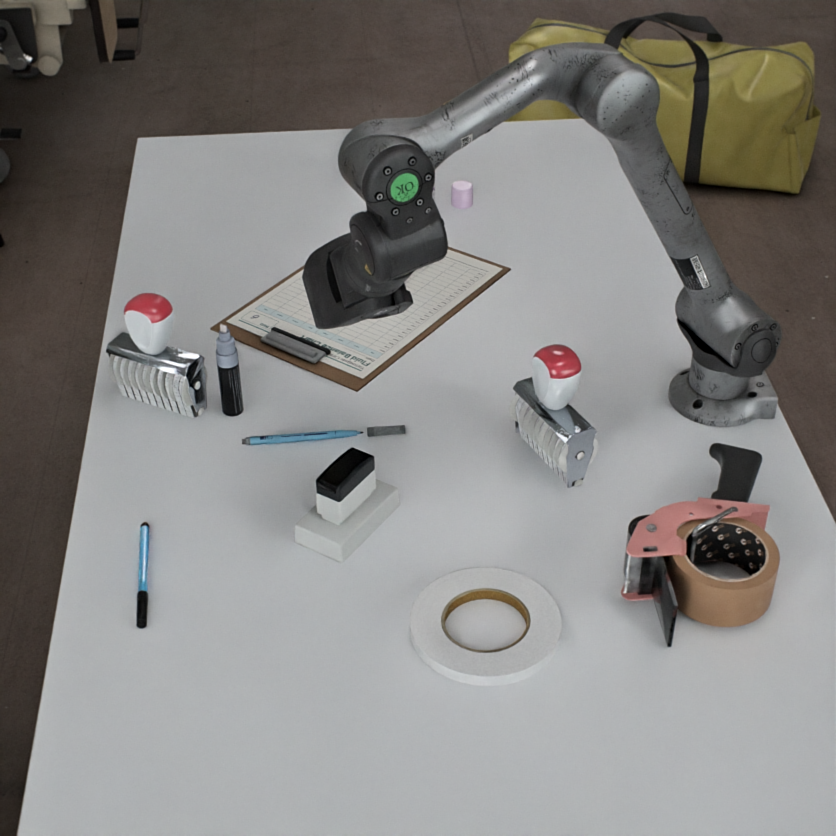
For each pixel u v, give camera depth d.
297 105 4.012
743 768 1.156
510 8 4.603
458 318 1.704
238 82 4.143
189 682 1.236
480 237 1.861
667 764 1.160
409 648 1.267
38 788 1.145
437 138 1.187
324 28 4.475
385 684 1.233
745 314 1.456
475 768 1.158
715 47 3.566
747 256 3.319
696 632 1.281
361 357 1.631
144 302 1.476
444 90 4.088
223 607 1.310
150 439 1.516
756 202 3.532
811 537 1.383
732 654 1.258
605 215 1.907
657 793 1.137
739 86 3.412
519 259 1.815
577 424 1.409
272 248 1.842
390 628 1.287
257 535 1.391
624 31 3.536
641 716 1.202
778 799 1.131
